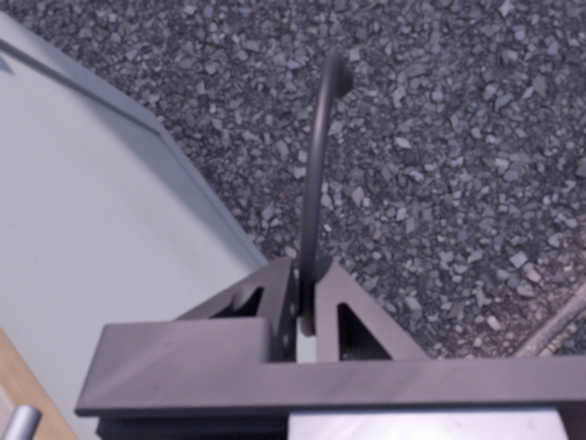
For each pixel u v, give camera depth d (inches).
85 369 8.84
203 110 40.19
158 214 20.67
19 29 20.53
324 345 4.29
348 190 38.48
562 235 36.56
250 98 39.80
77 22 41.74
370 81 38.92
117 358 3.28
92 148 19.09
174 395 3.04
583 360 2.90
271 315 3.91
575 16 37.17
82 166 16.78
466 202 37.71
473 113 37.97
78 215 13.81
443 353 37.29
